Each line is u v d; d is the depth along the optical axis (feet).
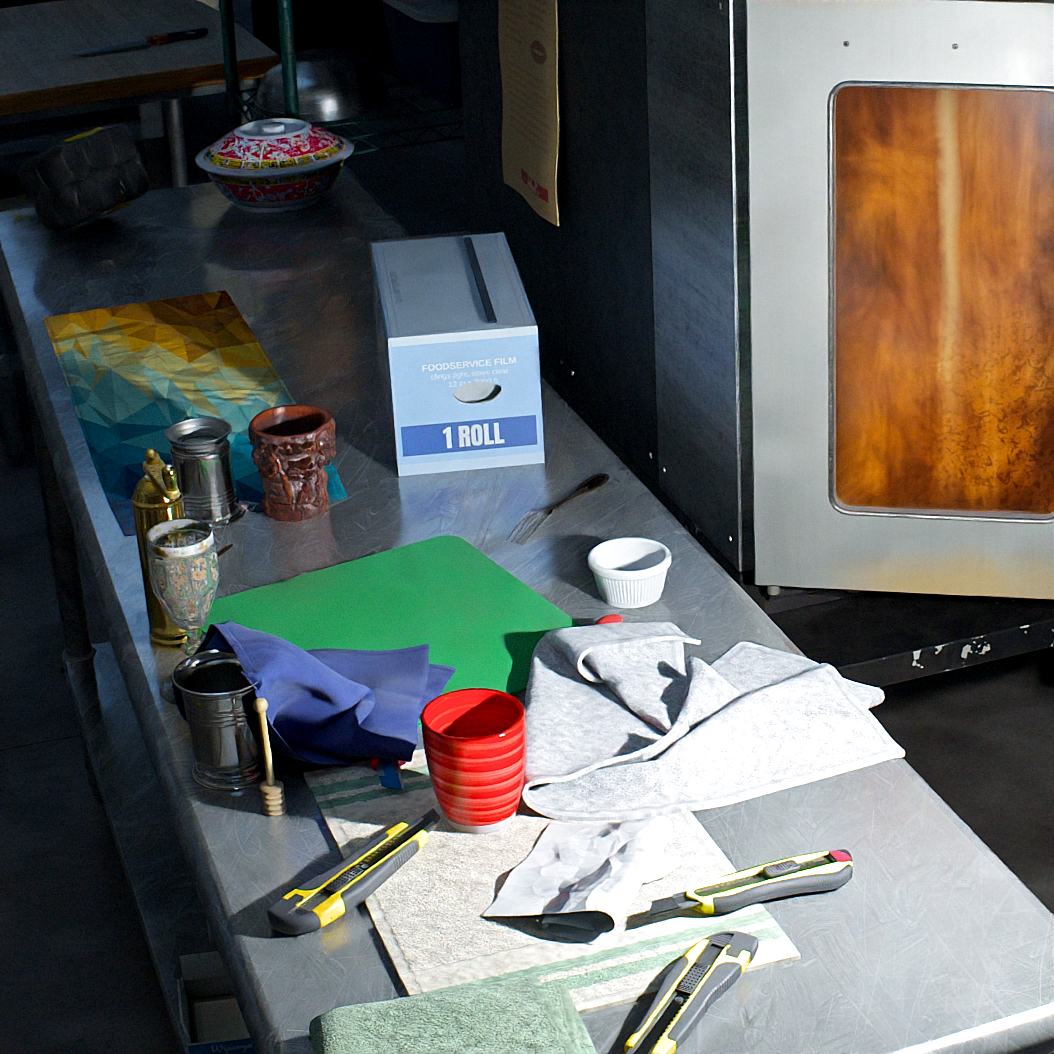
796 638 8.456
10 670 12.868
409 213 21.167
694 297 8.141
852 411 7.772
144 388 9.110
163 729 6.546
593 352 9.388
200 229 11.118
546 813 6.066
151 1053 9.544
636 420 8.985
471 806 5.936
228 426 7.886
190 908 9.143
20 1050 9.516
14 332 9.902
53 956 10.211
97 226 11.200
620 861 5.719
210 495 7.819
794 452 7.825
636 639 6.833
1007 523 7.803
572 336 9.637
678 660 6.851
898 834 6.008
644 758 6.236
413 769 6.320
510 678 6.826
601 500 8.061
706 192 7.868
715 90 7.642
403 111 24.689
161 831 9.699
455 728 6.110
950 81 7.287
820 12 7.269
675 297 8.332
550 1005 5.141
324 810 6.111
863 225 7.532
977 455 7.762
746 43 7.346
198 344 9.579
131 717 10.646
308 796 6.204
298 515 7.899
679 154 8.066
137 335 9.697
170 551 6.515
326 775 6.286
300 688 6.336
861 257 7.572
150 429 8.702
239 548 7.708
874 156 7.443
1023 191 7.410
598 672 6.708
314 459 7.845
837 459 7.843
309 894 5.637
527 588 7.394
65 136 21.619
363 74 13.188
